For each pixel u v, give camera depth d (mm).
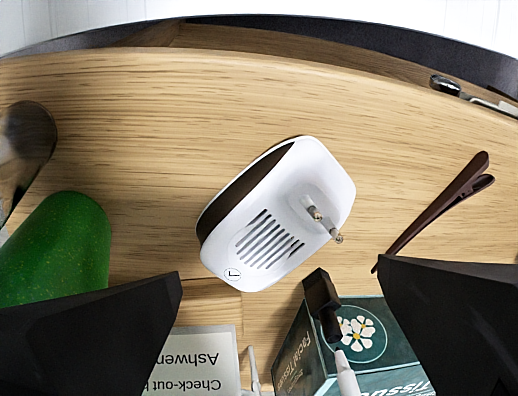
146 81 146
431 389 255
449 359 72
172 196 185
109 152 165
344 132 174
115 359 81
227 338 216
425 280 85
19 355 54
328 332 194
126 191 180
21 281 102
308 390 218
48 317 60
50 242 128
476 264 74
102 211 179
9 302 91
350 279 245
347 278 244
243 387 337
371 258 235
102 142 161
